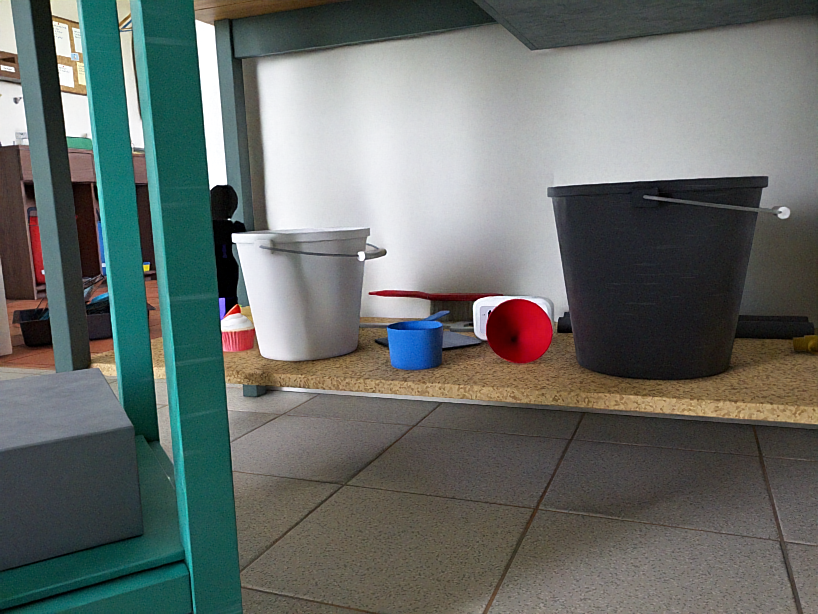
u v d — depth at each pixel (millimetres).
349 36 1432
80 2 831
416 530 939
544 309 1168
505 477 1105
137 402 906
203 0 1388
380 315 1564
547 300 1184
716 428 1297
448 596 779
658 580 796
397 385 970
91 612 547
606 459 1164
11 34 4024
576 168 1361
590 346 965
